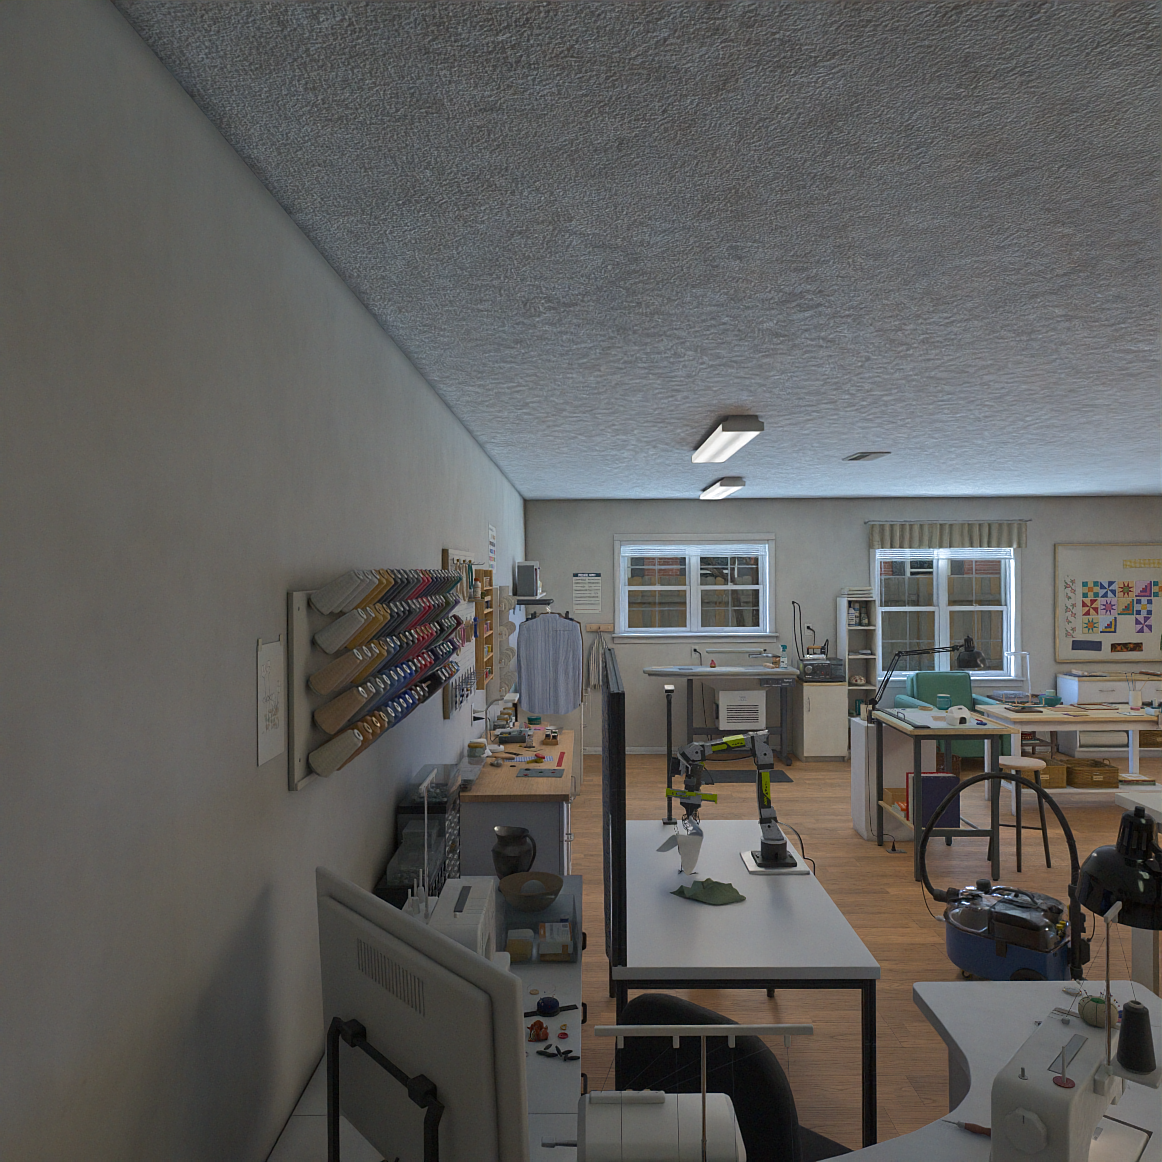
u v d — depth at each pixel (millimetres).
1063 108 1437
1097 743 8706
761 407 4039
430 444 3526
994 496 9028
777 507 9058
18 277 960
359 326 2421
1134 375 3423
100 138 1126
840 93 1387
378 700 2242
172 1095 1303
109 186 1146
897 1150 1686
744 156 1595
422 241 1993
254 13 1180
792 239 1996
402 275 2219
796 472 6710
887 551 9071
